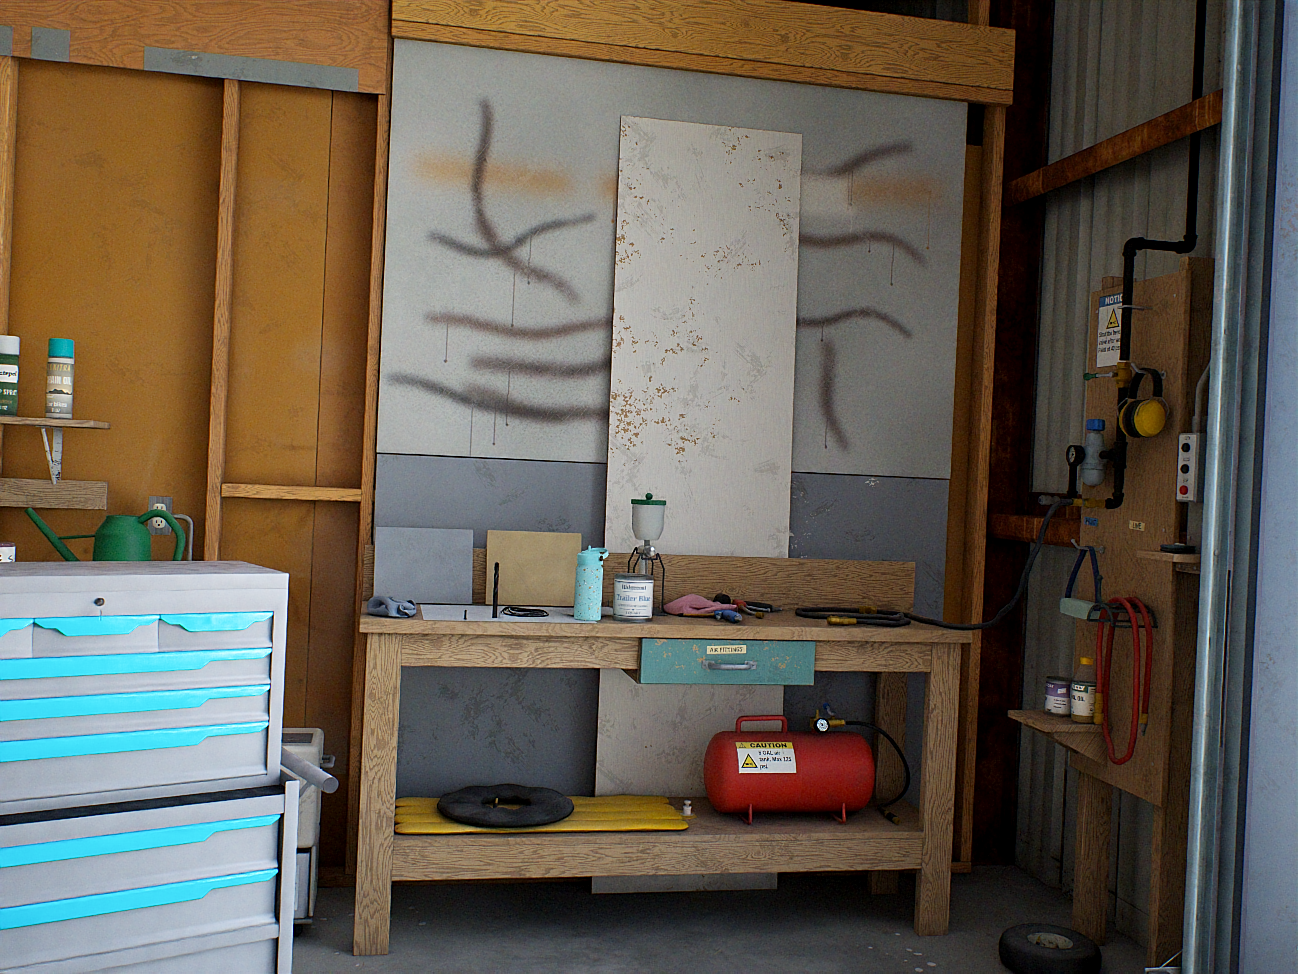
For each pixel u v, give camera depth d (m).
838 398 4.112
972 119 4.925
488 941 3.446
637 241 3.947
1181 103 3.612
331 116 3.887
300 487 3.784
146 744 2.038
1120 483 3.350
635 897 3.854
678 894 3.899
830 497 4.112
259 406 3.838
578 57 3.911
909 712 4.180
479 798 3.595
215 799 2.058
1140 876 3.646
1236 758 2.970
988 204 4.245
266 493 3.763
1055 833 4.124
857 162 4.113
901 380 4.156
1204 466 3.091
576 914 3.685
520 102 3.886
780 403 4.031
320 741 3.485
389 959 3.292
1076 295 4.120
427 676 3.854
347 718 3.905
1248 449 2.975
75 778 1.984
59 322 3.719
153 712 2.049
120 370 3.755
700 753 3.949
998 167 4.230
